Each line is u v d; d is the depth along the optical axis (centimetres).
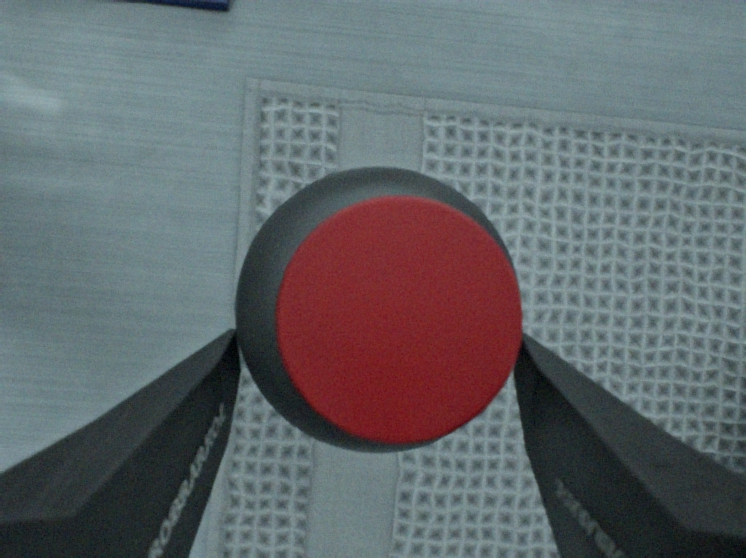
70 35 26.4
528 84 27.4
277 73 26.8
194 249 26.4
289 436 26.2
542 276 26.9
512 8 27.4
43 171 26.2
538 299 26.9
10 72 26.2
